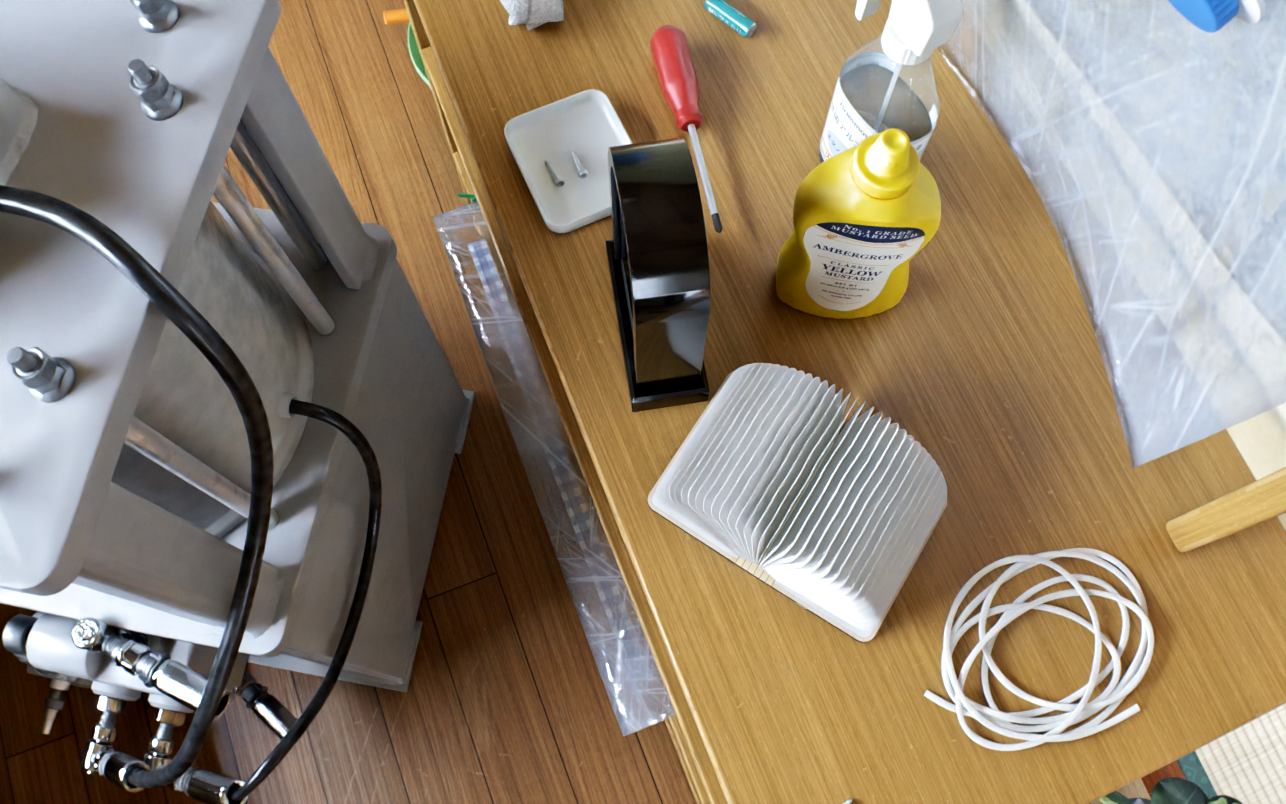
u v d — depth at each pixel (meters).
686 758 1.043
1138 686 0.633
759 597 0.656
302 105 1.640
